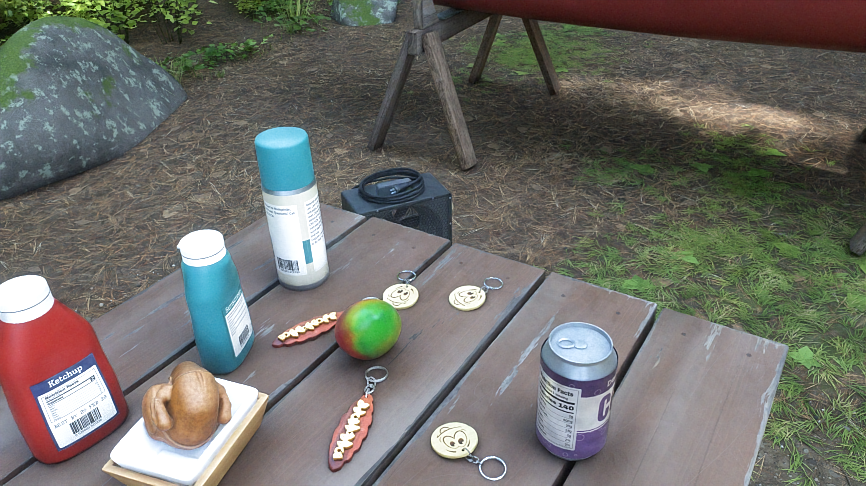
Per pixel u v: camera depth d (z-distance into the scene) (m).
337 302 0.846
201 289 0.685
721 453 0.629
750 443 0.638
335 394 0.711
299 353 0.768
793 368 1.780
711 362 0.732
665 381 0.710
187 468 0.608
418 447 0.647
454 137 2.774
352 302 0.845
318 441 0.658
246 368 0.750
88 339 0.626
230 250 0.958
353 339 0.698
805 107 3.288
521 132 3.151
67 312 0.611
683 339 0.765
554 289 0.853
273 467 0.633
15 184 2.749
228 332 0.720
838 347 1.843
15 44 2.833
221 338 0.715
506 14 2.673
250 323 0.770
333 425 0.675
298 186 0.796
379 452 0.644
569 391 0.573
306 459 0.640
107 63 3.198
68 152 2.848
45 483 0.627
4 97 2.713
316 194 0.826
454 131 2.763
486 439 0.653
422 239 0.965
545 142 3.046
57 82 2.867
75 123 2.893
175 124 3.387
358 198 2.026
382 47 4.399
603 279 2.144
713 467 0.616
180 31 4.636
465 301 0.831
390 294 0.848
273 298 0.858
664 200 2.558
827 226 2.366
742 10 2.135
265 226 1.012
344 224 1.008
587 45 4.274
